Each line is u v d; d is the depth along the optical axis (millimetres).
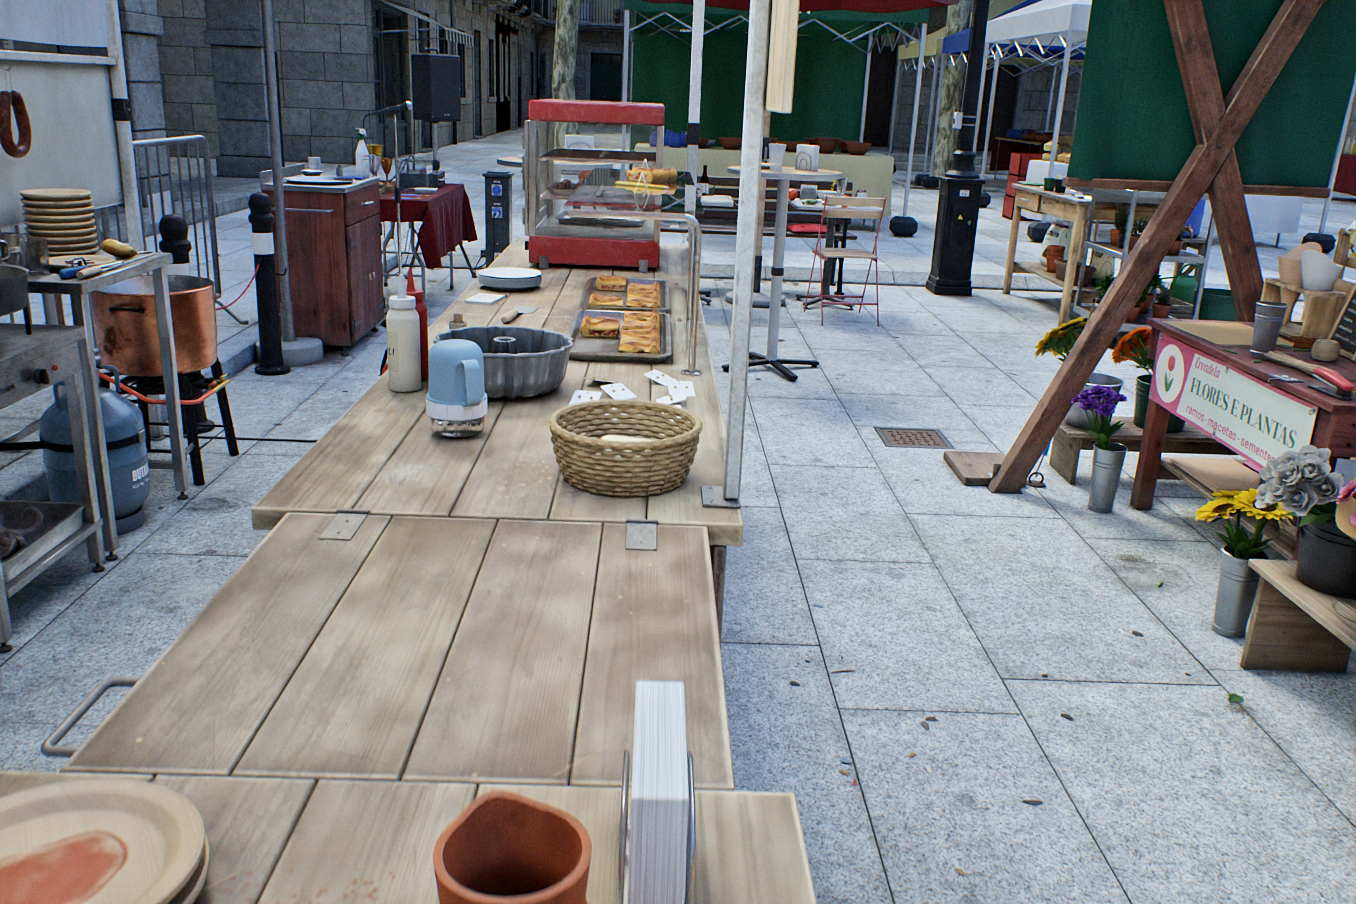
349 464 1668
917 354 6603
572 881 564
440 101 8066
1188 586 3522
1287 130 4011
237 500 3893
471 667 1108
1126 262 4074
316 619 1192
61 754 961
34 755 2406
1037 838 2276
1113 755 2581
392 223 7886
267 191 5685
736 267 1479
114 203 4141
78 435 3155
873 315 7741
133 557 3403
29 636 2906
